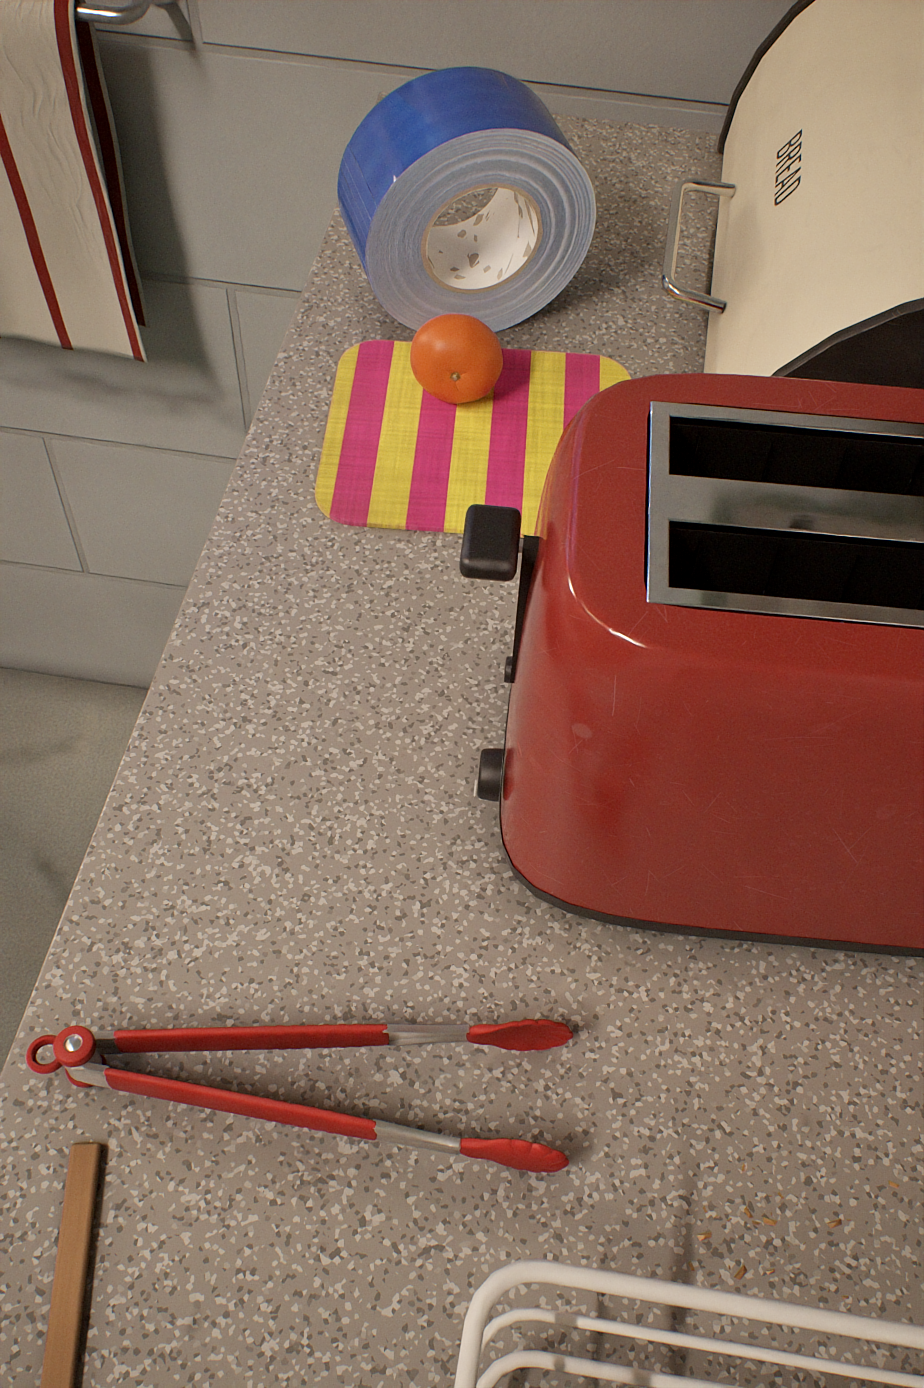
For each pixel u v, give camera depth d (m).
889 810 0.499
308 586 0.713
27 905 1.593
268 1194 0.526
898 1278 0.516
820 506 0.494
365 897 0.605
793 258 0.719
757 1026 0.575
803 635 0.458
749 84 0.917
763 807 0.505
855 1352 0.500
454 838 0.624
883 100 0.744
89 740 1.736
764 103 0.863
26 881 1.612
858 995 0.585
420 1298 0.506
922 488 0.540
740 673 0.453
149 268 1.230
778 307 0.707
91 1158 0.527
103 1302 0.501
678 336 0.847
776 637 0.457
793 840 0.521
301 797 0.635
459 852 0.620
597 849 0.547
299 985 0.578
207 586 0.710
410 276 0.789
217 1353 0.492
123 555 1.568
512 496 0.753
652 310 0.861
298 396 0.801
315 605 0.705
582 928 0.599
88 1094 0.547
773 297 0.718
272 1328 0.498
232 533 0.733
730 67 0.998
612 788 0.511
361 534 0.736
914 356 0.638
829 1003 0.582
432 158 0.732
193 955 0.585
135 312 1.222
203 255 1.209
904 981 0.590
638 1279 0.395
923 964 0.595
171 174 1.147
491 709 0.669
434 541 0.735
